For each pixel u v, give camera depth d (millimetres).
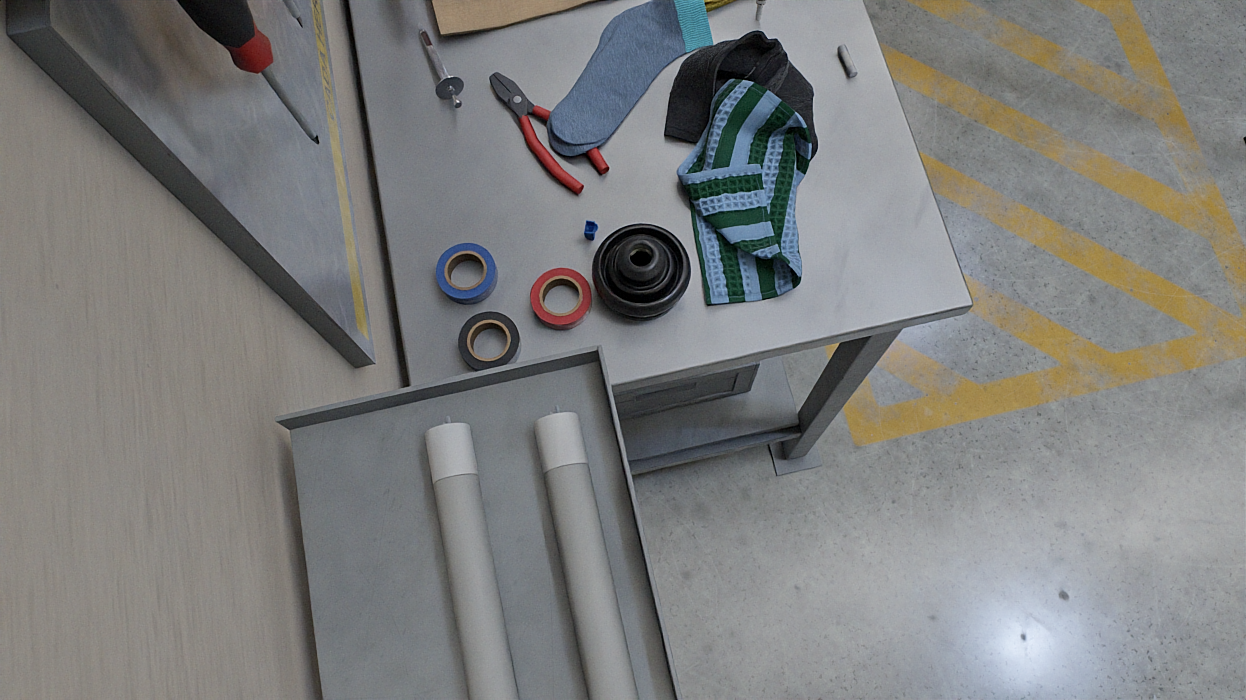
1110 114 2036
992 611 1740
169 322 460
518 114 1043
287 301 651
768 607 1756
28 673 298
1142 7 2114
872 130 1036
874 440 1842
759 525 1801
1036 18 2114
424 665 521
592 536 517
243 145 577
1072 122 2034
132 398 406
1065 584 1749
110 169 433
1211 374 1858
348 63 1083
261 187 594
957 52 2094
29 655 300
